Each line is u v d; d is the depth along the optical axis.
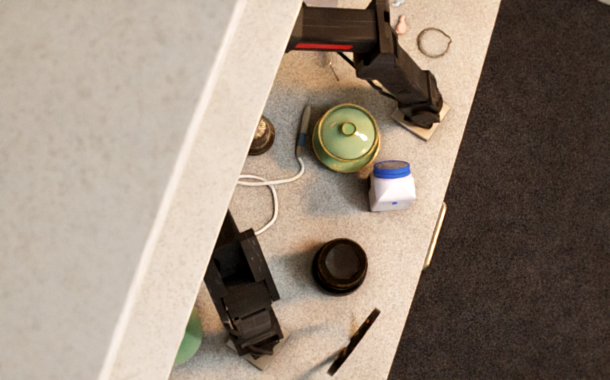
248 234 1.234
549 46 2.731
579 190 2.638
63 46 0.475
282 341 1.634
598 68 2.722
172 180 0.463
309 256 1.679
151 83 0.472
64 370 0.440
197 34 0.479
